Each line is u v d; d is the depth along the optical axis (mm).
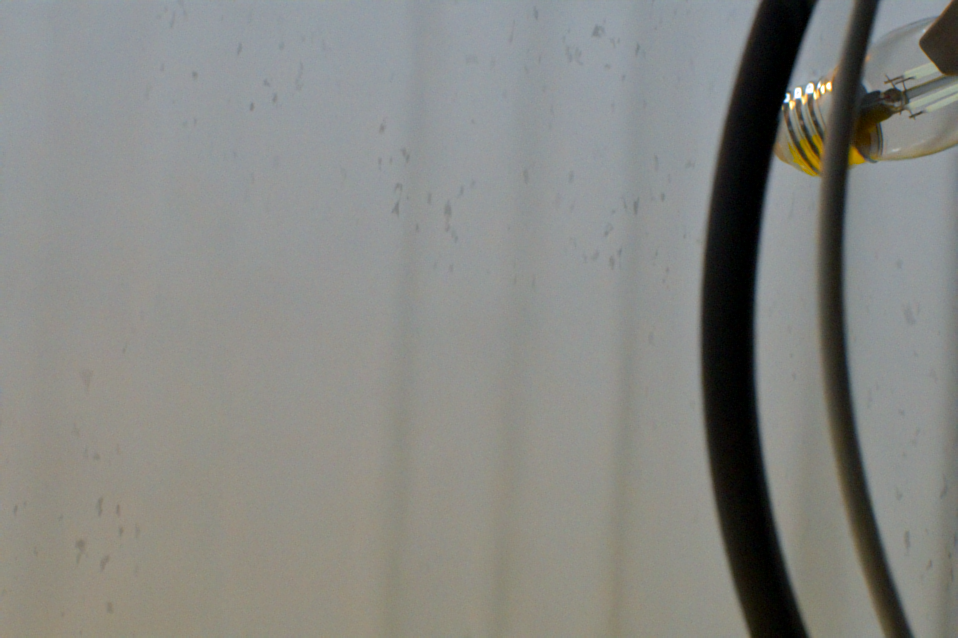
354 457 1339
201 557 1313
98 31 1286
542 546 1416
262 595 1331
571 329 1426
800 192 1485
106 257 1279
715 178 279
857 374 1530
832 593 1513
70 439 1268
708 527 1461
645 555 1451
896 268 1538
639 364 1451
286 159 1347
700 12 1481
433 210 1388
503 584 1398
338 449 1339
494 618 1390
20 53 1267
